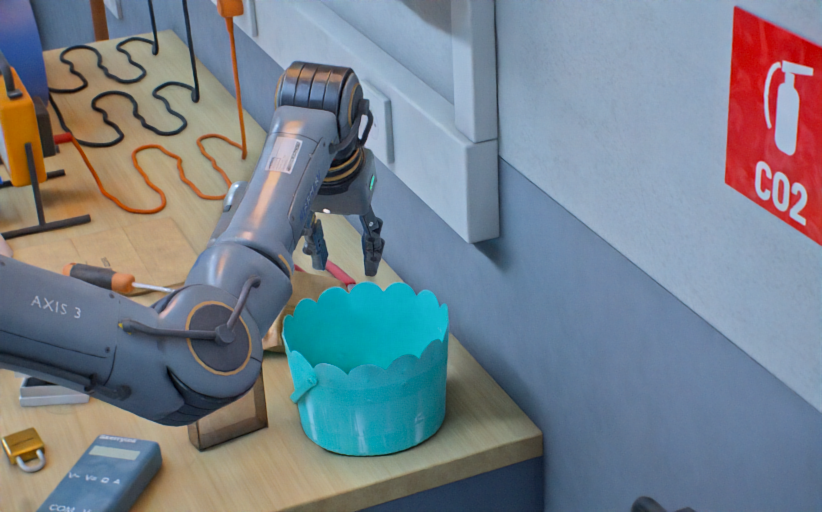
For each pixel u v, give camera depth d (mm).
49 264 2090
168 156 2422
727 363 1270
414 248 1942
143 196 2289
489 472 1673
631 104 1328
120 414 1750
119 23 3503
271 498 1592
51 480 1639
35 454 1676
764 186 1156
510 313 1690
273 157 1269
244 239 1201
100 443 1638
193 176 2347
